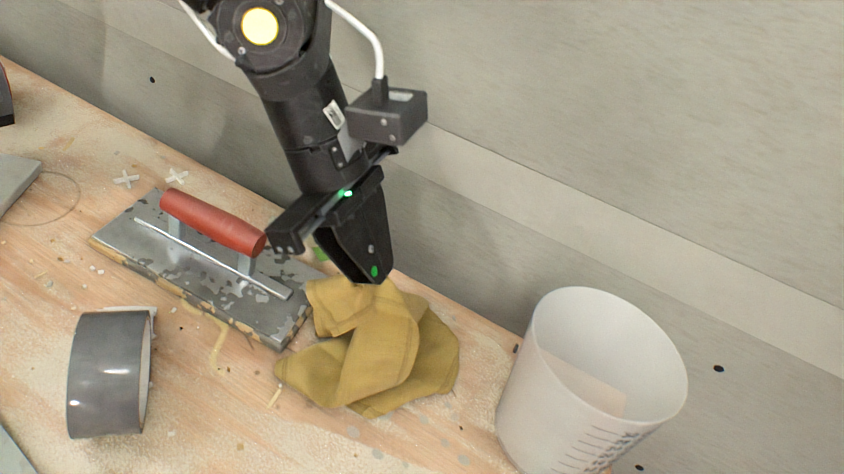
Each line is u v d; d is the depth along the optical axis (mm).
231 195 717
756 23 427
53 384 503
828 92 425
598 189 548
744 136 466
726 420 597
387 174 664
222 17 388
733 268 519
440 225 661
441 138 605
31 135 740
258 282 596
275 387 535
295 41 390
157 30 736
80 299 571
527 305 654
